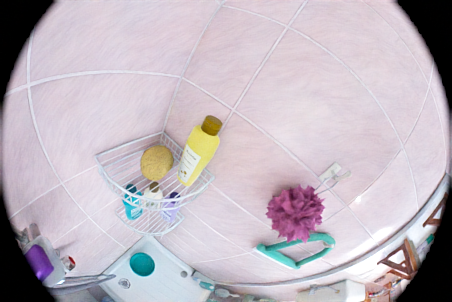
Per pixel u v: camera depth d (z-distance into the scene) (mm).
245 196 306
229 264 525
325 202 222
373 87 111
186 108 289
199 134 223
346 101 149
